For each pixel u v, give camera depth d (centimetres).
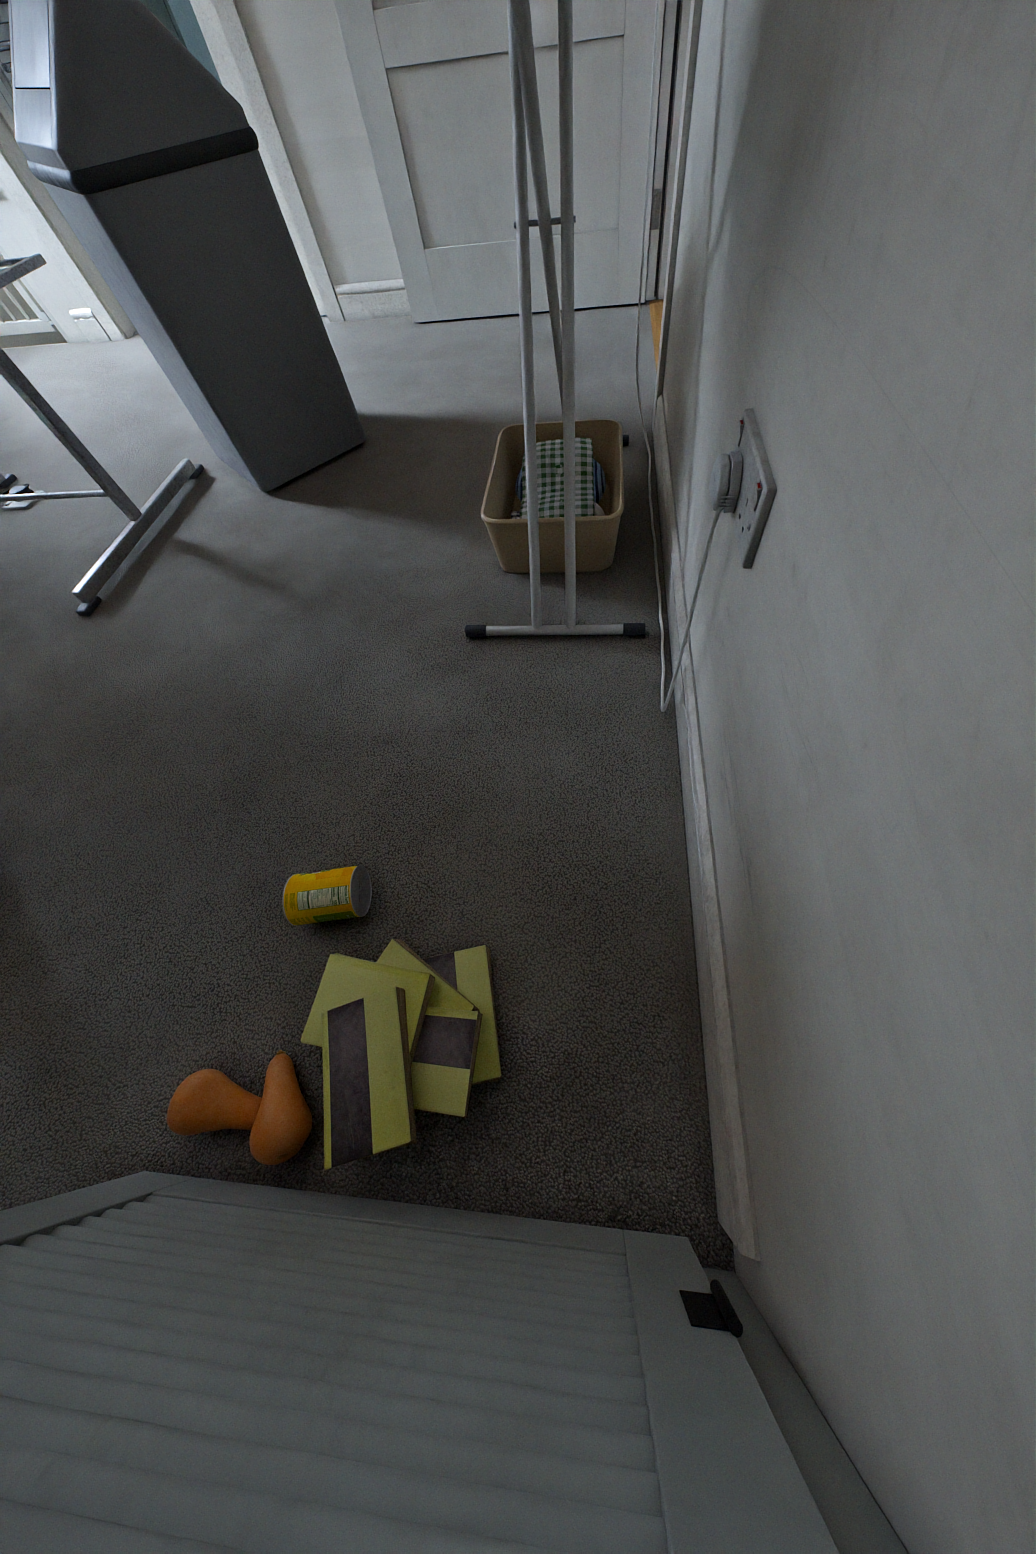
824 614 34.0
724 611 61.7
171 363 123.5
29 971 76.1
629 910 73.2
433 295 194.9
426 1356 30.6
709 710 69.3
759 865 46.9
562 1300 38.6
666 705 86.5
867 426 28.8
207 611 118.0
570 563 96.5
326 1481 21.8
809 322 37.3
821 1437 30.2
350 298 206.0
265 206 108.4
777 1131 41.2
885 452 26.9
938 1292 21.8
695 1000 66.3
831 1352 31.4
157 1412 25.0
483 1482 22.8
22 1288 34.0
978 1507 19.4
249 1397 26.6
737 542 52.6
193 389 124.1
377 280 201.4
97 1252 40.4
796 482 39.3
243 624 114.4
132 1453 22.6
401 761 90.6
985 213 20.1
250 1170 60.8
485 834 81.6
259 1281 37.4
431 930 74.1
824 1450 29.2
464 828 82.5
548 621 106.4
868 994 27.8
